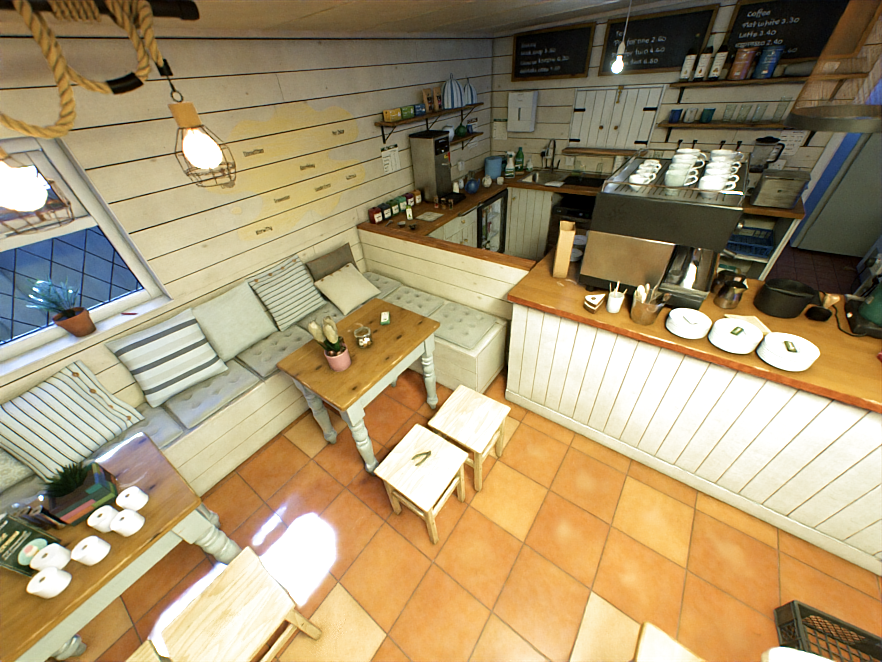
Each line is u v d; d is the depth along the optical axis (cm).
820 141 261.0
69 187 162.7
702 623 142.1
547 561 163.0
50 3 73.6
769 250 273.6
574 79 329.9
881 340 137.4
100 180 158.0
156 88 163.1
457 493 184.7
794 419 137.4
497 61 361.0
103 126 153.8
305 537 179.4
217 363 206.5
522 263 211.2
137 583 168.7
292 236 243.3
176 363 191.4
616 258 159.7
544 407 222.6
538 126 371.0
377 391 174.5
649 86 300.8
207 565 172.5
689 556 160.8
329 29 211.3
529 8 223.5
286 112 213.3
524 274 212.1
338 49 227.0
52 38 78.1
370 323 199.3
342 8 156.2
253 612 119.5
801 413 134.7
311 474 207.6
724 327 139.8
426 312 247.8
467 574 161.2
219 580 127.9
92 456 169.6
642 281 158.3
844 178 330.8
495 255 222.7
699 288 155.7
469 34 318.3
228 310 211.2
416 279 277.9
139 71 86.2
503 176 382.3
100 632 154.6
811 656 73.8
